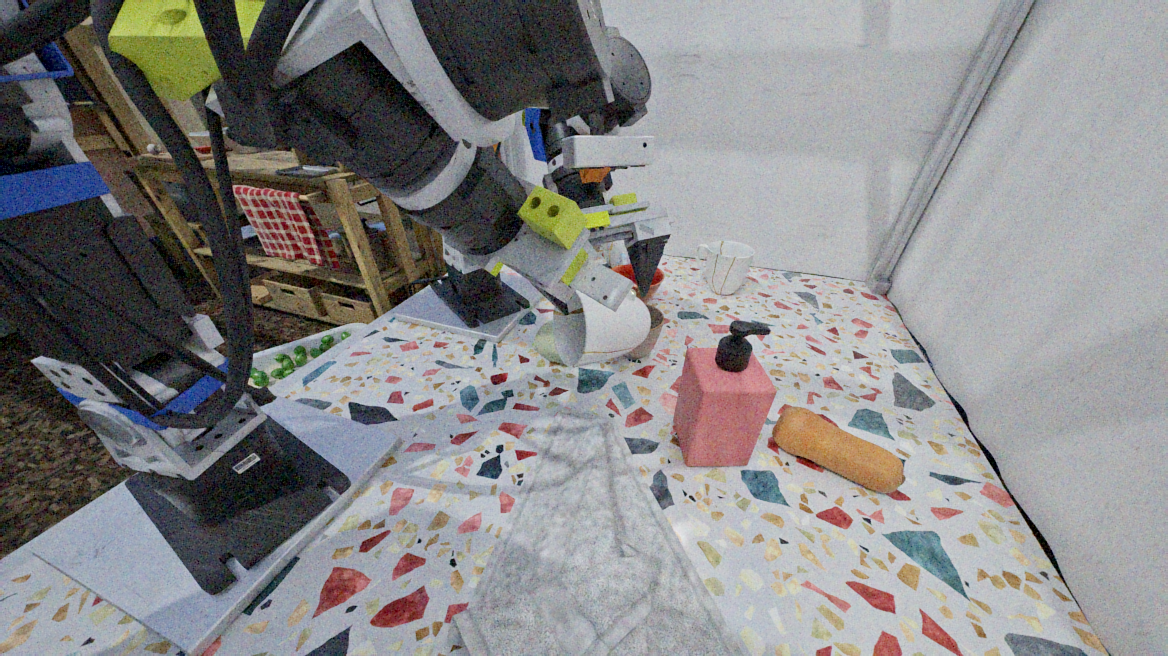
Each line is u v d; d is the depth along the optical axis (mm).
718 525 391
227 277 164
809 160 769
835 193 787
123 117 2417
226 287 166
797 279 864
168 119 134
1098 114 419
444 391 556
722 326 702
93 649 308
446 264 715
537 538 364
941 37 619
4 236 203
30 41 138
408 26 111
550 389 560
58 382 271
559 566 336
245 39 121
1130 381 333
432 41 119
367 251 1699
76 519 400
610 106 334
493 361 615
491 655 277
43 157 238
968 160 624
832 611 329
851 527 390
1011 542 379
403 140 155
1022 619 326
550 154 394
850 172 759
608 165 343
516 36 116
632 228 416
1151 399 316
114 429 292
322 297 1981
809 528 389
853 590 343
